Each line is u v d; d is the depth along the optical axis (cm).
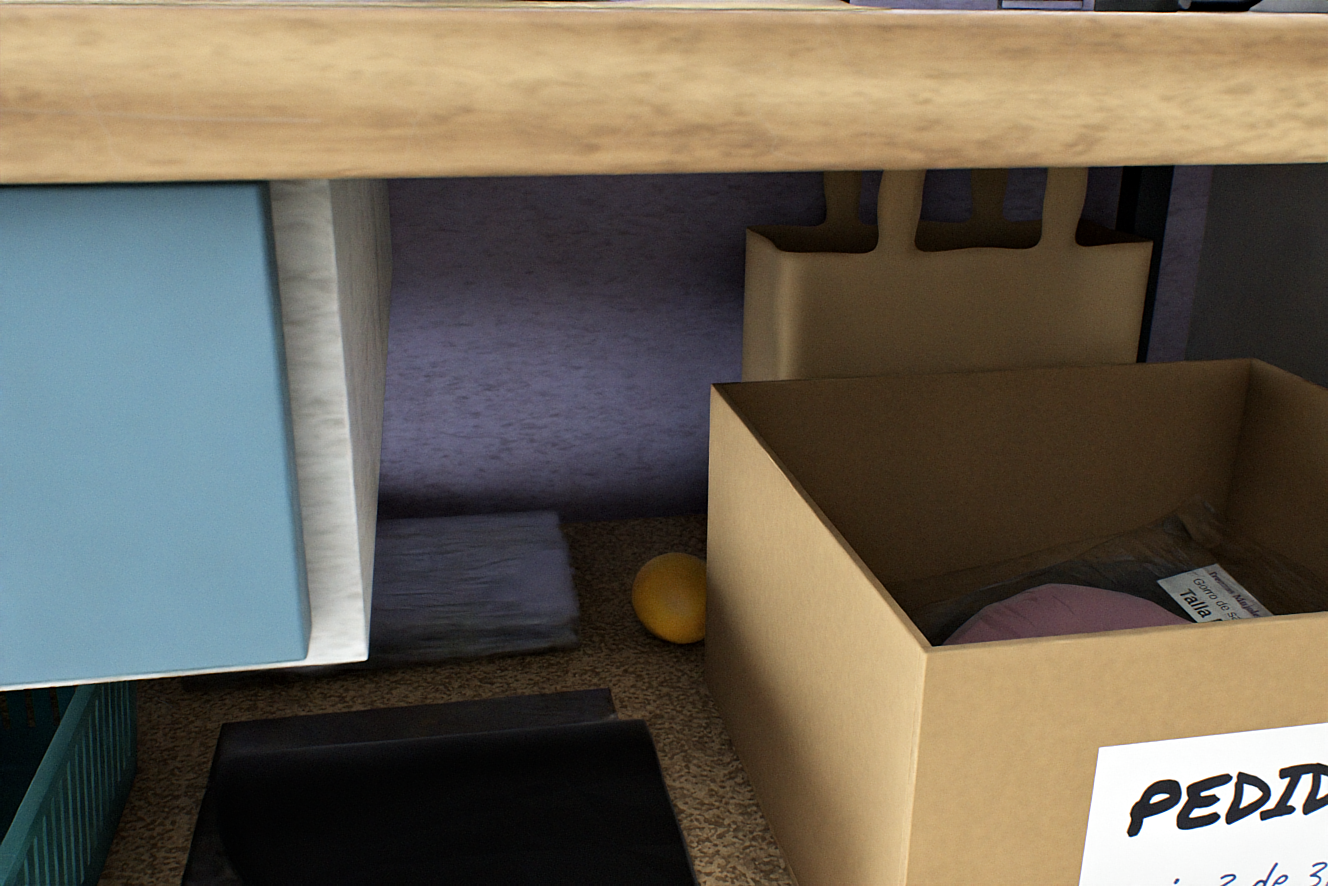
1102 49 28.0
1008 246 94.3
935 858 45.9
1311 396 74.0
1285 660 45.9
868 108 27.4
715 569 74.8
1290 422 76.0
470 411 104.9
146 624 29.8
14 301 26.8
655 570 82.7
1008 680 43.9
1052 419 78.0
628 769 69.8
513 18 25.5
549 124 26.3
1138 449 79.9
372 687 78.7
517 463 107.2
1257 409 78.9
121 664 30.0
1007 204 107.9
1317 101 29.4
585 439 107.7
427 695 77.8
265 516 29.5
